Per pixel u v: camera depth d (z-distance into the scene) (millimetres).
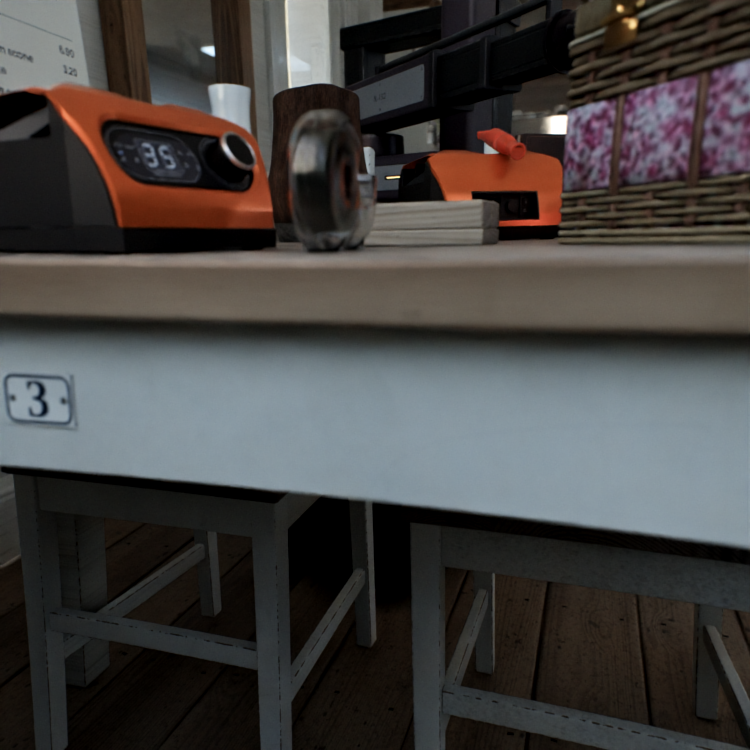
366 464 336
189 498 923
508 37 1119
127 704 1196
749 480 285
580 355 296
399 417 326
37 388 387
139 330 362
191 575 1614
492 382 310
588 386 297
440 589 818
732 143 349
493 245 496
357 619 1314
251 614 1445
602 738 801
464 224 506
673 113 380
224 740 1106
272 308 310
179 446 368
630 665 1279
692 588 740
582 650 1318
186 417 363
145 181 394
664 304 260
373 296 294
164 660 1307
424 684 844
